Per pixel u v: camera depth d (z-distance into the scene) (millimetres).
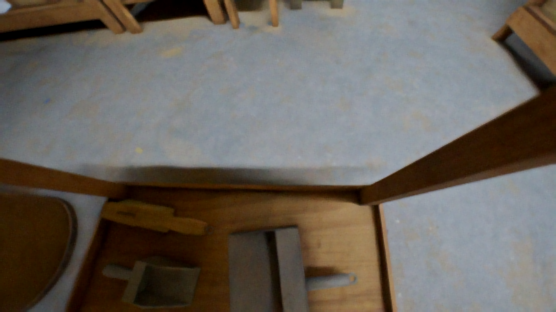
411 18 1106
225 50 1008
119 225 471
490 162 136
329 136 739
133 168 711
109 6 981
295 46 994
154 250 442
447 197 614
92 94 919
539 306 460
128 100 881
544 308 457
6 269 418
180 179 684
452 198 612
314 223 463
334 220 464
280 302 386
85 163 731
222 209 485
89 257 417
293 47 991
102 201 654
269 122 778
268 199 493
